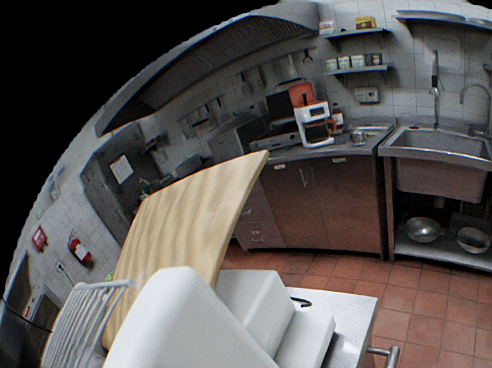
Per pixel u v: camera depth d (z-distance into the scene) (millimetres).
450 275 1651
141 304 130
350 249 1662
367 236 1518
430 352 1431
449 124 1044
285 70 721
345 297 525
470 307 1536
